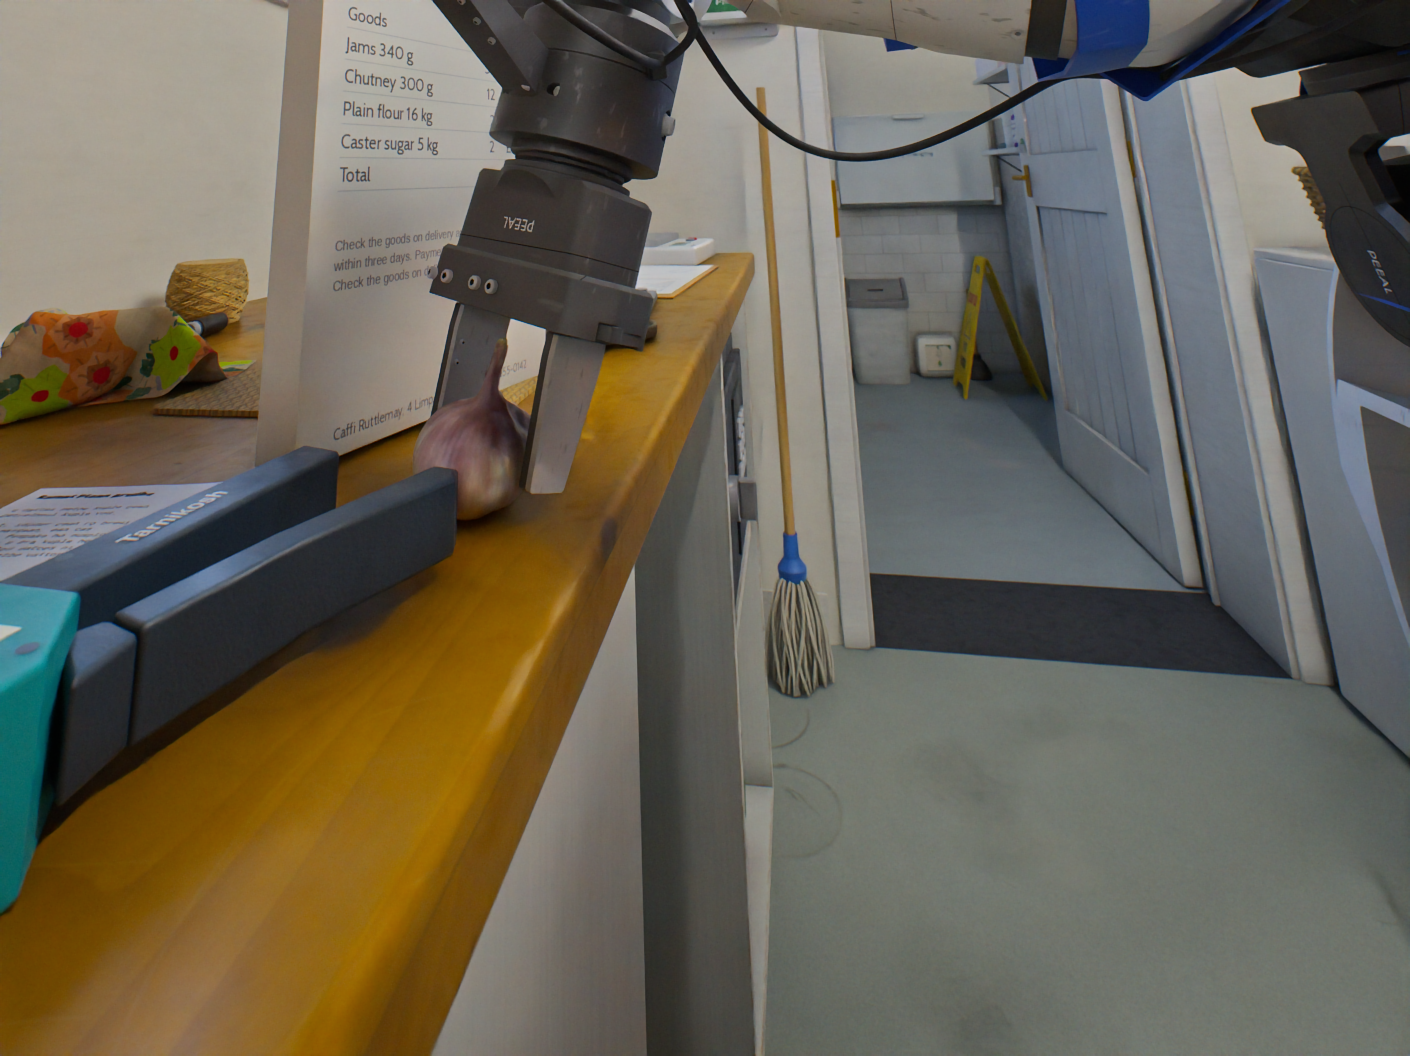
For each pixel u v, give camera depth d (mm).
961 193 4126
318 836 167
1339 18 369
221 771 187
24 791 156
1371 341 523
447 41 506
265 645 216
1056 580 1983
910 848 1212
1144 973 1013
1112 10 297
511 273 346
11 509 347
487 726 200
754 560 1288
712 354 697
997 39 326
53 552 303
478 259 363
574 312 320
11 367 502
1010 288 4074
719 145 2034
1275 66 540
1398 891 1115
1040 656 1677
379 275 431
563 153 361
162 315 556
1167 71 363
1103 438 2365
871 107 4409
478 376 376
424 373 450
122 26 843
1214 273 1763
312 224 396
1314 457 1533
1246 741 1412
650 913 831
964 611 1858
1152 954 1037
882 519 2364
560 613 255
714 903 822
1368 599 1409
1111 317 2262
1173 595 1897
